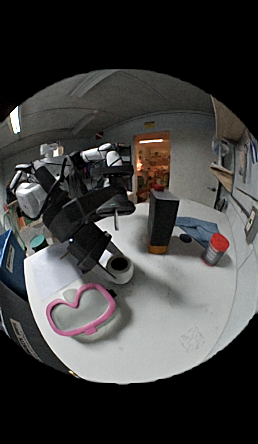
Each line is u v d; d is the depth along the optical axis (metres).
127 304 0.190
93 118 1.197
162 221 0.249
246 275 0.100
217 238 0.218
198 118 0.563
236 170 0.301
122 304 0.190
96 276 0.260
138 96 0.529
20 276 0.591
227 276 0.177
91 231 0.215
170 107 0.677
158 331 0.120
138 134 1.634
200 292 0.176
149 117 1.174
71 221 0.120
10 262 0.514
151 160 5.707
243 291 0.075
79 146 2.719
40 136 1.198
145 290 0.219
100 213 0.326
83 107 0.737
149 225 0.324
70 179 3.143
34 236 1.880
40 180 0.138
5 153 0.680
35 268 0.257
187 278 0.226
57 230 0.167
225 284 0.159
